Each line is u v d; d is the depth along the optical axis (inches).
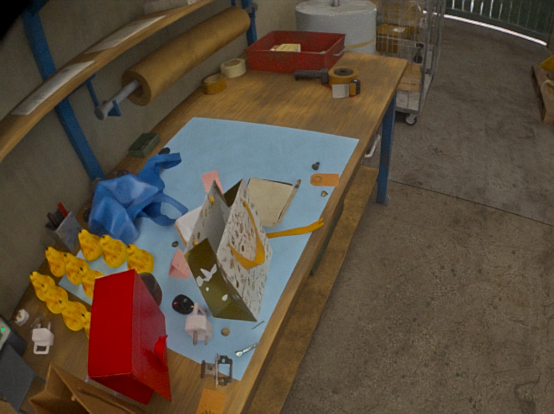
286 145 41.98
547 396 55.94
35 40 20.45
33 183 29.07
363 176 77.24
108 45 26.10
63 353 26.34
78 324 26.83
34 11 17.71
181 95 50.51
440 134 100.85
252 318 28.60
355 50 67.22
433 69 115.02
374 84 50.98
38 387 23.89
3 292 27.03
